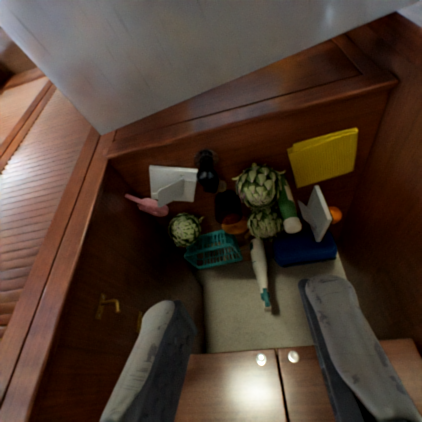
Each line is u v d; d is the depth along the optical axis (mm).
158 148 581
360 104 508
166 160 612
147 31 357
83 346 425
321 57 592
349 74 525
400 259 568
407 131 463
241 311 1106
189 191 687
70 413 377
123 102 444
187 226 731
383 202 596
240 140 571
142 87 424
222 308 1151
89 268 475
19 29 349
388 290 655
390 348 569
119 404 54
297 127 548
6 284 445
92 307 463
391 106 496
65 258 439
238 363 632
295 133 561
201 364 653
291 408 555
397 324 640
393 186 542
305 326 982
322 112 520
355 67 541
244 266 1195
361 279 831
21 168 680
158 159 609
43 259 451
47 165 649
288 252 883
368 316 830
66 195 546
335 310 56
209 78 416
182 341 74
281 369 601
